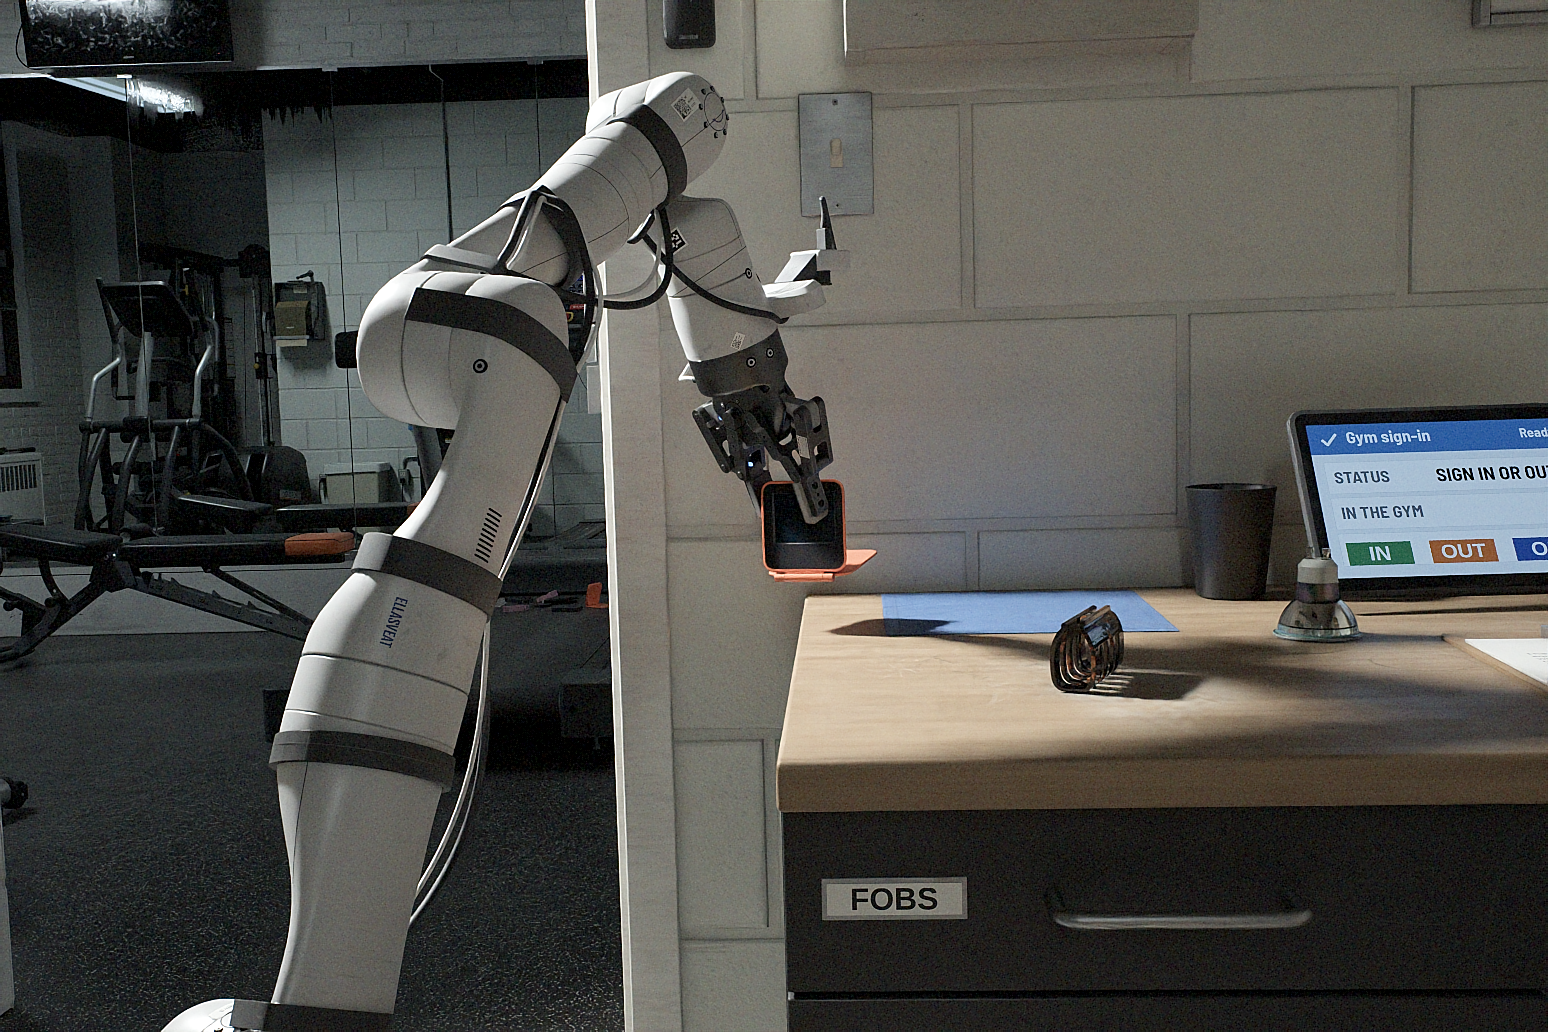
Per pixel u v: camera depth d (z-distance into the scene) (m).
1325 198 1.387
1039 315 1.413
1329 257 1.392
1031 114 1.392
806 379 1.424
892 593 1.417
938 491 1.428
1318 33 1.373
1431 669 0.996
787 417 1.160
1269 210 1.390
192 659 5.494
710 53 1.399
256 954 2.554
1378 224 1.387
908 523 1.437
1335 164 1.384
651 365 1.417
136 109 5.962
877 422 1.425
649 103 1.036
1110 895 0.818
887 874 0.822
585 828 3.228
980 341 1.413
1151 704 0.912
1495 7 1.349
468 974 2.437
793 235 1.413
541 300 0.841
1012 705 0.920
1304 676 0.984
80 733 4.312
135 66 5.963
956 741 0.832
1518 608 1.237
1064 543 1.427
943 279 1.410
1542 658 0.997
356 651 0.769
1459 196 1.381
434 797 0.789
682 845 1.471
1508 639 1.069
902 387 1.420
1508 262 1.384
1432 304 1.395
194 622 6.110
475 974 2.436
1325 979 0.816
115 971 2.499
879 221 1.408
